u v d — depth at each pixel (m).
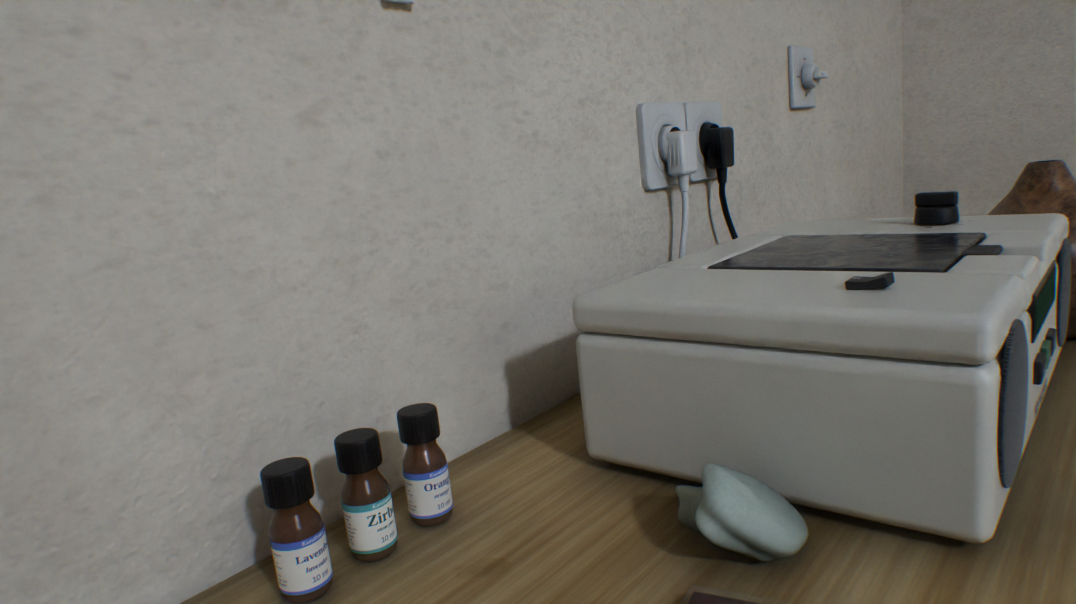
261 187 0.398
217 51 0.376
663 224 0.731
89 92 0.332
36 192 0.318
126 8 0.342
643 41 0.688
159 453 0.363
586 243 0.632
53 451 0.327
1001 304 0.333
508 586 0.351
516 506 0.431
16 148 0.312
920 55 1.366
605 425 0.454
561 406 0.595
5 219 0.310
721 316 0.387
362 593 0.359
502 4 0.538
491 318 0.544
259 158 0.397
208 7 0.372
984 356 0.313
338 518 0.447
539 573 0.359
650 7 0.695
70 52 0.326
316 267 0.427
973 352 0.314
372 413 0.463
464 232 0.519
